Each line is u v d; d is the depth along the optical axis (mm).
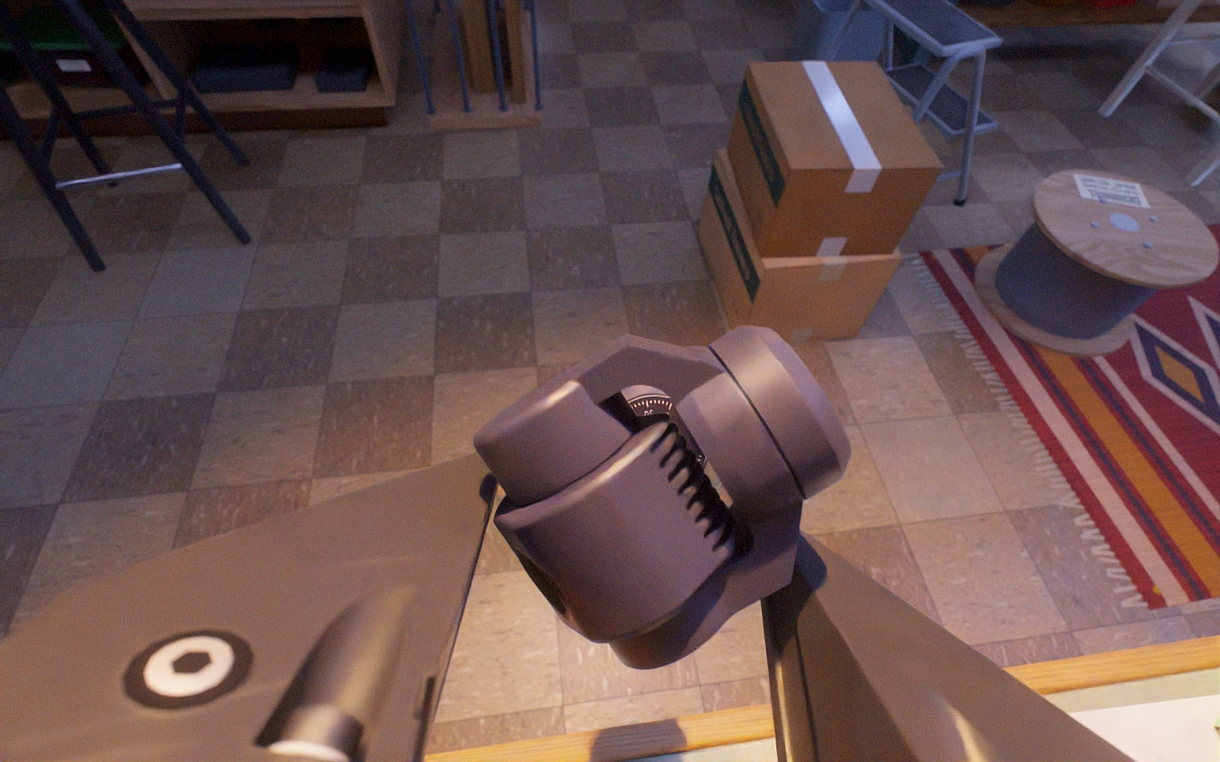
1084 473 1240
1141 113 2059
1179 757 294
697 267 1543
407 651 53
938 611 1073
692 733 291
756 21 2325
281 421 1236
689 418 73
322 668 51
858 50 1860
